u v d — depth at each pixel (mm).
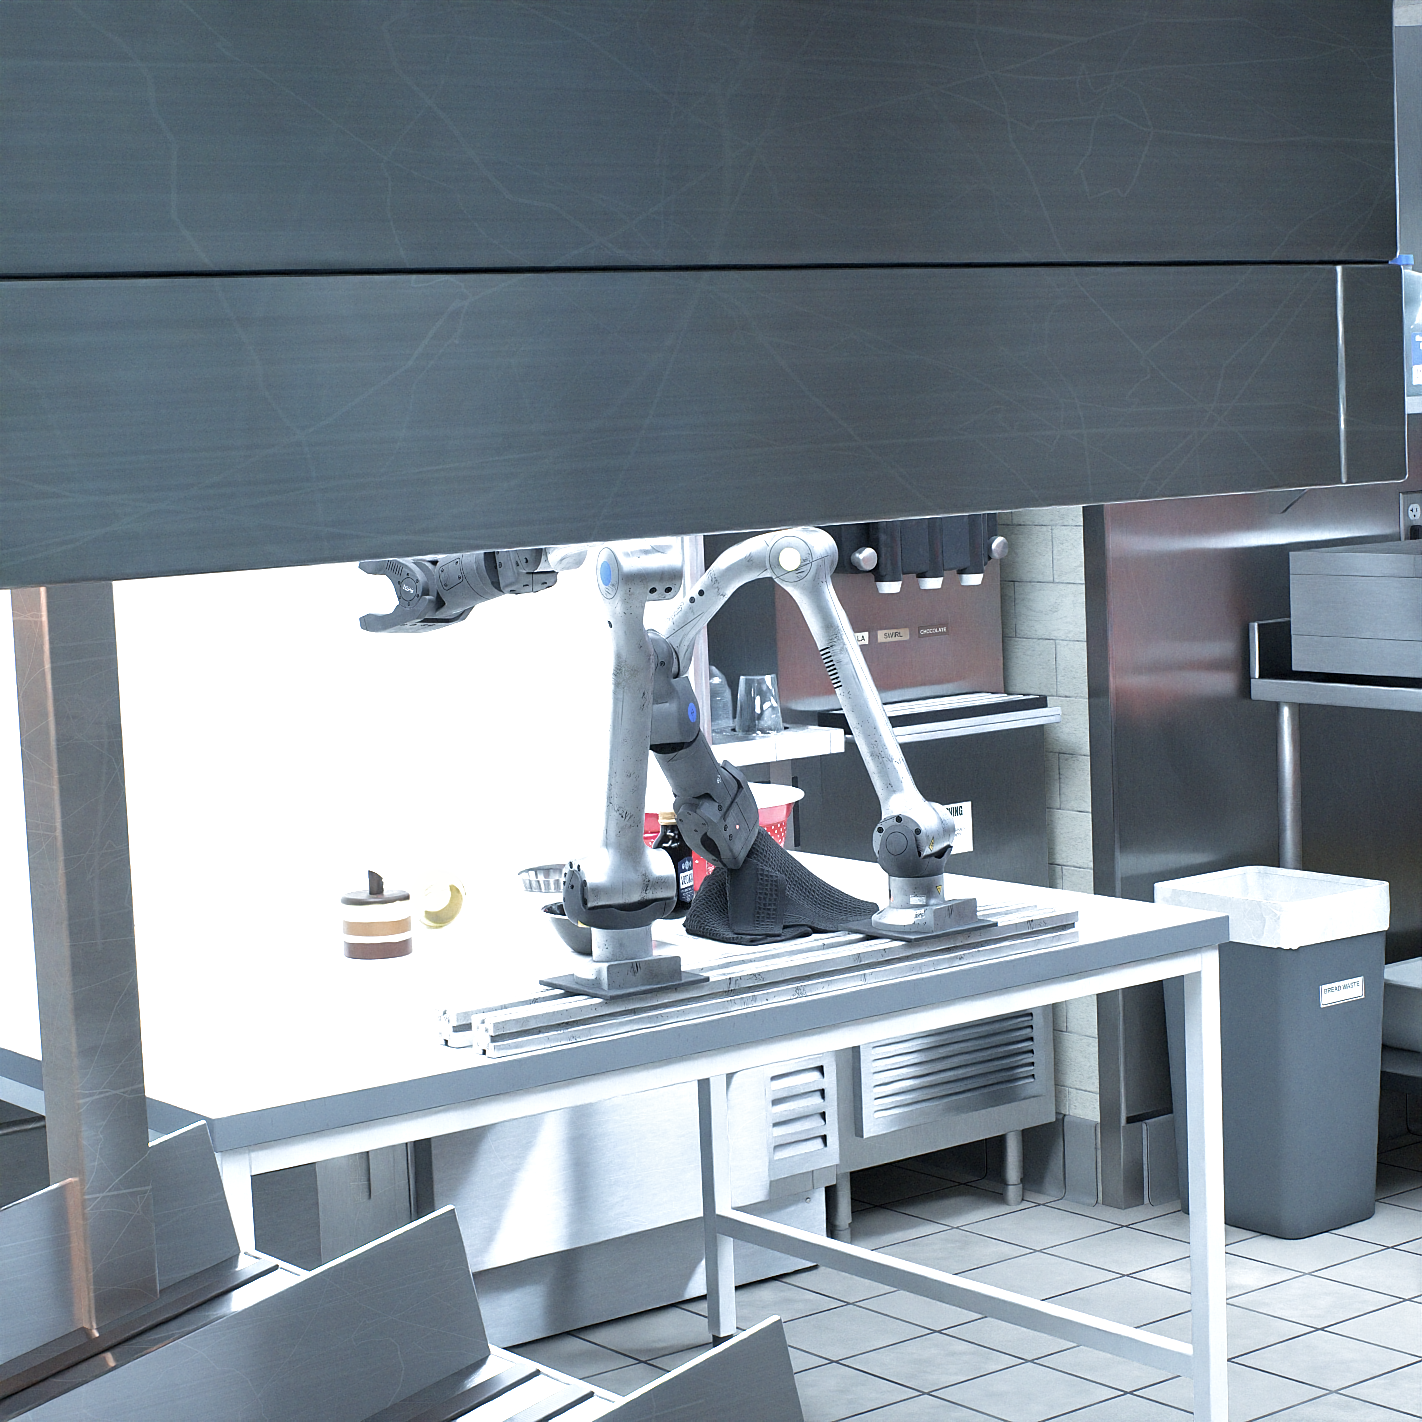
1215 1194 3817
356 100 336
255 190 329
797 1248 4477
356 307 337
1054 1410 4312
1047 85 399
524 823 4423
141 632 4027
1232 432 425
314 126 333
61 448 317
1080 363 406
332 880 4229
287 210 331
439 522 346
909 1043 5131
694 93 364
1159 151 413
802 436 377
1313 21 430
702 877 4089
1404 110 5630
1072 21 401
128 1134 957
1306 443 434
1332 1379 4388
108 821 947
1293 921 5011
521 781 4416
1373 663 5236
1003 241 396
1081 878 5343
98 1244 953
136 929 4018
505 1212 4550
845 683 3537
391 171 339
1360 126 437
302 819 4194
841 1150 5076
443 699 4325
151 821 4052
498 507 350
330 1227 4427
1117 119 407
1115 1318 4723
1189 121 416
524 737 4415
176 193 323
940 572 5105
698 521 368
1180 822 5368
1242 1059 5127
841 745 4894
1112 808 5263
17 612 944
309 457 335
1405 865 5752
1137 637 5276
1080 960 3631
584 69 354
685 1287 4877
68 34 314
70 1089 948
